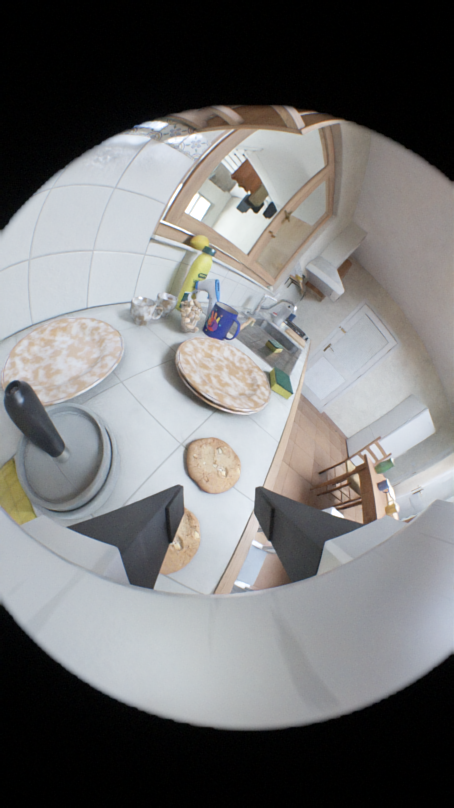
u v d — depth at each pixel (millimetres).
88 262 130
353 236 801
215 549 153
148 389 227
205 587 116
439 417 1863
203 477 195
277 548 55
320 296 1658
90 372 157
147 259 251
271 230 482
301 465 1773
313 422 2623
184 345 297
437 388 1686
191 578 117
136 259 226
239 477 230
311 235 707
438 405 1792
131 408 193
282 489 1411
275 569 885
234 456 244
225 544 164
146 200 96
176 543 130
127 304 309
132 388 210
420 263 497
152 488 157
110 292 242
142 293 334
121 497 129
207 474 201
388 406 2373
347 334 2132
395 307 1501
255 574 620
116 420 170
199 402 277
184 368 260
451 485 1010
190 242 309
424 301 855
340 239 887
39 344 106
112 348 199
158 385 243
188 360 281
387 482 899
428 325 1091
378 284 1442
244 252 543
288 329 1359
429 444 1996
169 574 108
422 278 625
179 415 238
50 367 119
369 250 954
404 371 1929
